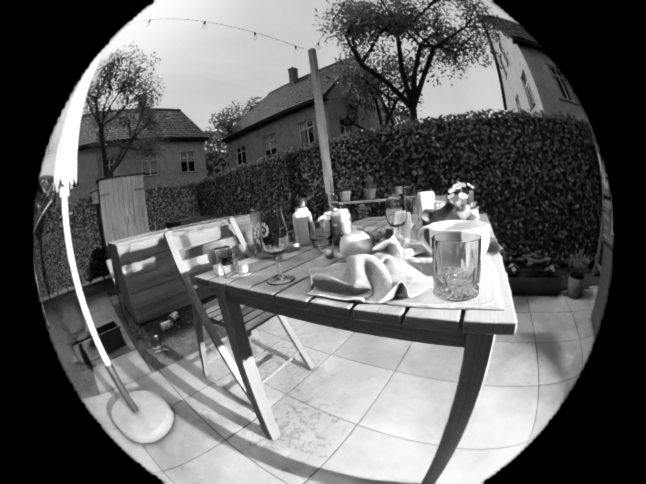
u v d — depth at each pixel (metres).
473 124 2.082
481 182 2.181
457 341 0.351
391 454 0.664
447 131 2.213
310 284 0.512
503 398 0.751
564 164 1.543
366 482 0.549
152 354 1.417
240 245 1.330
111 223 3.132
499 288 0.347
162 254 2.111
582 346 0.693
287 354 1.449
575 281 1.201
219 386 1.147
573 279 1.225
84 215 3.088
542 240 1.880
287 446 0.761
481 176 2.137
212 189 4.901
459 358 1.142
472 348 0.326
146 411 0.779
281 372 1.274
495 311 0.287
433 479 0.402
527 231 1.974
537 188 1.825
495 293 0.334
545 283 1.446
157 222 4.438
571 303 1.185
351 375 1.193
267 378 1.065
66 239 0.602
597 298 0.784
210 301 2.353
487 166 2.097
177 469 0.521
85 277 3.111
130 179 3.377
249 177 4.080
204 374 1.222
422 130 2.371
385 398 0.986
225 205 4.712
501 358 1.022
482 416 0.706
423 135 2.401
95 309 2.181
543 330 1.085
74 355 1.100
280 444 0.772
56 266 2.488
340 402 1.006
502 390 0.802
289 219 3.780
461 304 0.328
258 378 0.756
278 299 0.470
